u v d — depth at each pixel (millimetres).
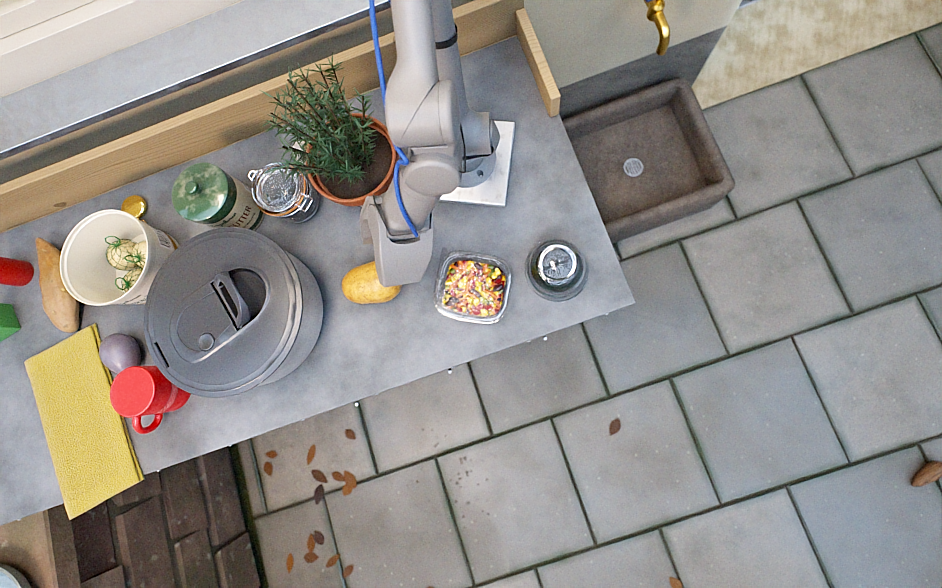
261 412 897
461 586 1600
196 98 1023
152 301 814
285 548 1682
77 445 916
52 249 968
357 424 1727
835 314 1616
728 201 1724
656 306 1684
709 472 1580
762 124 1751
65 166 905
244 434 893
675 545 1552
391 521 1659
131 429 919
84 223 890
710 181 1608
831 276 1637
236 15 920
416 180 591
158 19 903
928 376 1555
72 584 1058
